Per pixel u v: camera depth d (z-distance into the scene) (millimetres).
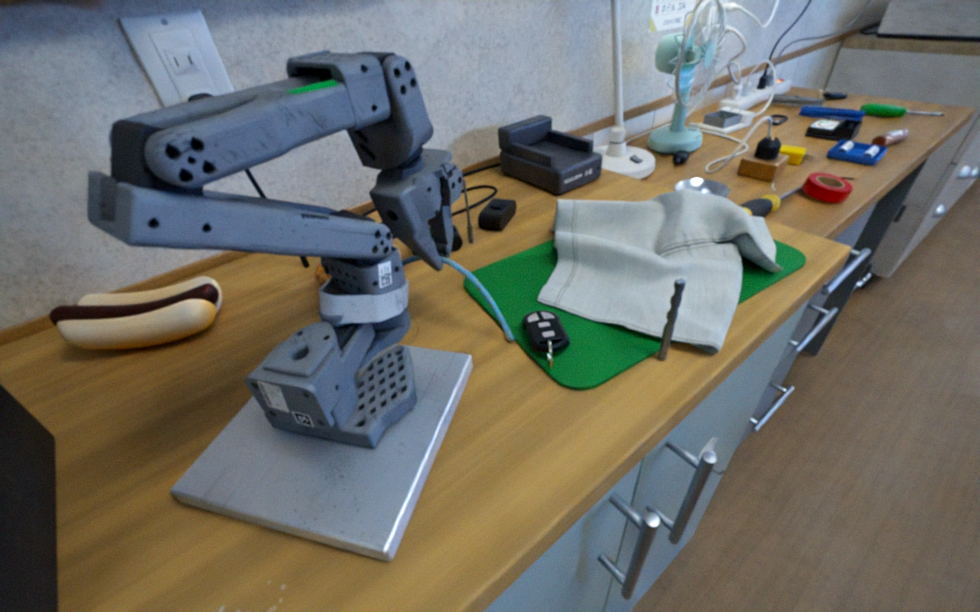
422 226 331
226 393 371
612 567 442
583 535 376
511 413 333
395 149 293
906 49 1337
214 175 189
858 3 1398
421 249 348
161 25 415
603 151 822
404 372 328
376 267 291
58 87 395
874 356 1446
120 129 185
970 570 950
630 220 500
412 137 282
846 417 1271
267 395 268
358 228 262
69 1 376
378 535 251
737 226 452
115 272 485
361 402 308
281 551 264
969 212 2119
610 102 871
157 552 269
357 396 313
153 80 429
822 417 1277
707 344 357
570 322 405
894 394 1322
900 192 1102
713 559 1002
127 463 322
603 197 619
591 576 476
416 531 268
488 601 253
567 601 457
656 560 764
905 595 922
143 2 404
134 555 269
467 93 660
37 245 435
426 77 608
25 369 414
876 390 1338
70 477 316
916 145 811
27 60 377
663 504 553
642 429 314
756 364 516
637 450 306
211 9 436
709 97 1091
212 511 286
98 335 395
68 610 247
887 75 1396
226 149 189
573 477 289
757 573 974
